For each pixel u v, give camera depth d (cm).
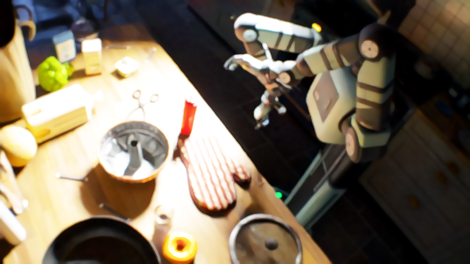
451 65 194.7
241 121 257.5
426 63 201.1
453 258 174.3
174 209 100.5
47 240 83.3
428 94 180.8
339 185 128.5
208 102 263.4
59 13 304.2
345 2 241.7
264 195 111.2
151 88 133.0
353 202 228.5
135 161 103.3
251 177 113.3
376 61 66.8
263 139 250.1
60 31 285.0
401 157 190.9
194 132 122.8
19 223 83.8
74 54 132.4
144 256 87.4
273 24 104.7
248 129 253.5
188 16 343.8
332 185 127.7
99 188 98.9
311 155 250.0
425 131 171.4
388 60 66.3
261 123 135.7
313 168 144.3
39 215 87.4
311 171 146.0
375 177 213.5
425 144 173.0
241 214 104.5
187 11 350.6
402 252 207.3
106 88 127.6
